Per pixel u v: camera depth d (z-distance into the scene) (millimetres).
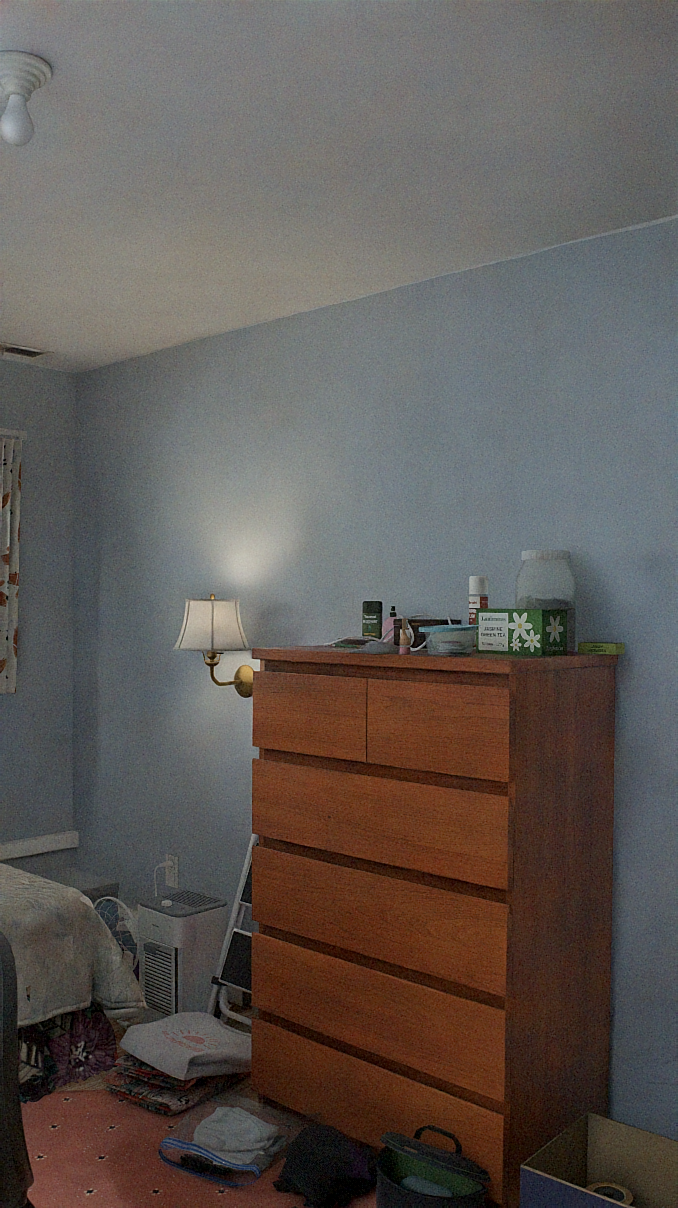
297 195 2352
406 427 2995
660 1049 2447
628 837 2513
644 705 2488
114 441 3975
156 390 3798
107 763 3994
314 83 1833
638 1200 2222
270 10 1598
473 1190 2150
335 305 3189
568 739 2343
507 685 2195
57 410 4101
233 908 3242
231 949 3182
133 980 2942
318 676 2537
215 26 1645
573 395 2624
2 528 3804
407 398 2993
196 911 3177
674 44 1678
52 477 4087
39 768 4047
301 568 3282
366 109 1931
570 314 2630
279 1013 2624
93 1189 2292
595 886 2443
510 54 1724
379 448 3065
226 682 3385
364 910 2431
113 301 3190
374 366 3080
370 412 3089
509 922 2169
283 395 3343
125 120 1976
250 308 3266
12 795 3959
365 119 1972
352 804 2459
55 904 2886
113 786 3967
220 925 3248
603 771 2466
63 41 1686
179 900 3278
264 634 3396
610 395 2554
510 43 1689
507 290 2761
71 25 1637
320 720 2531
